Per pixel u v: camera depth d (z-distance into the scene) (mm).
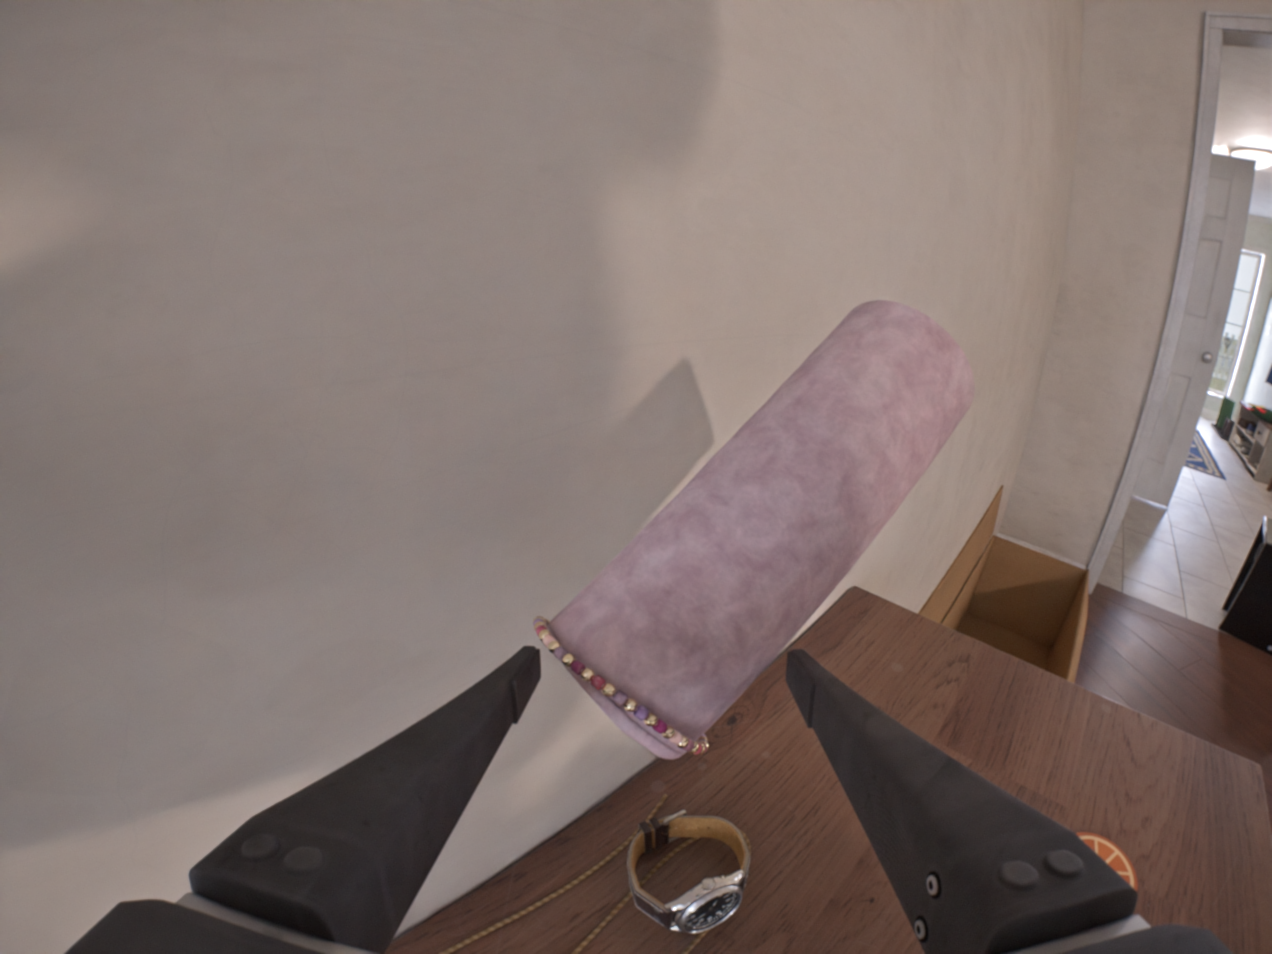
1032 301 1085
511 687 115
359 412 149
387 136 127
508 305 174
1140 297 1402
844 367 138
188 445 115
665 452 256
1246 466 3115
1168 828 242
